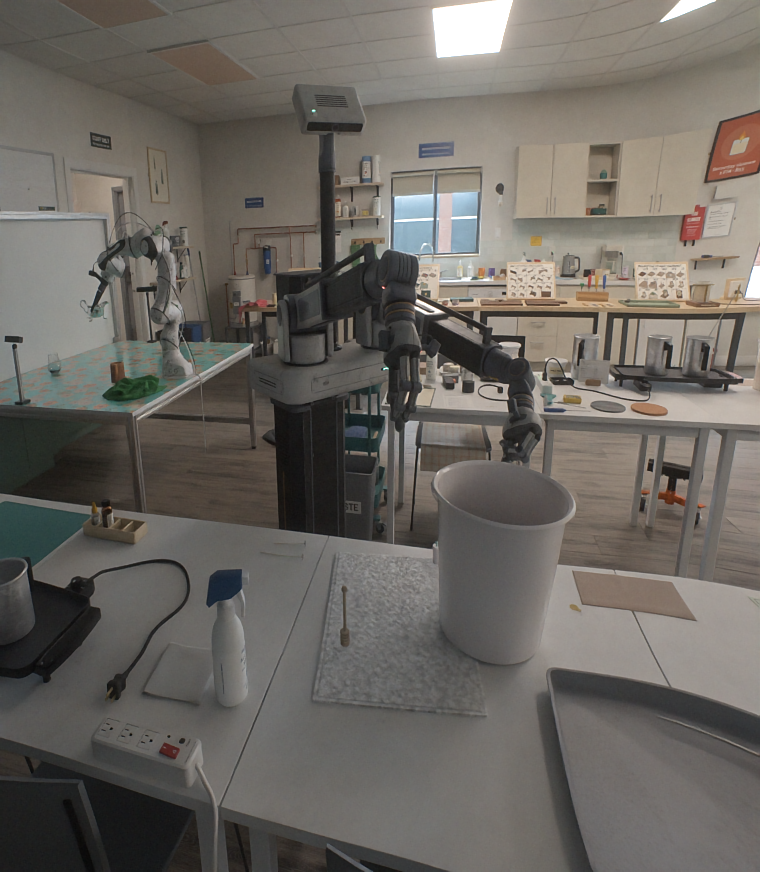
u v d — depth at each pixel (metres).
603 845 0.707
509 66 5.146
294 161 7.119
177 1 3.443
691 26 4.611
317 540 1.443
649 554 2.717
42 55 4.259
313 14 3.789
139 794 1.119
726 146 5.756
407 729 0.884
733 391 2.529
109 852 1.012
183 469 4.000
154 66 4.759
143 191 6.163
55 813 0.756
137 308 6.273
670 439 4.149
